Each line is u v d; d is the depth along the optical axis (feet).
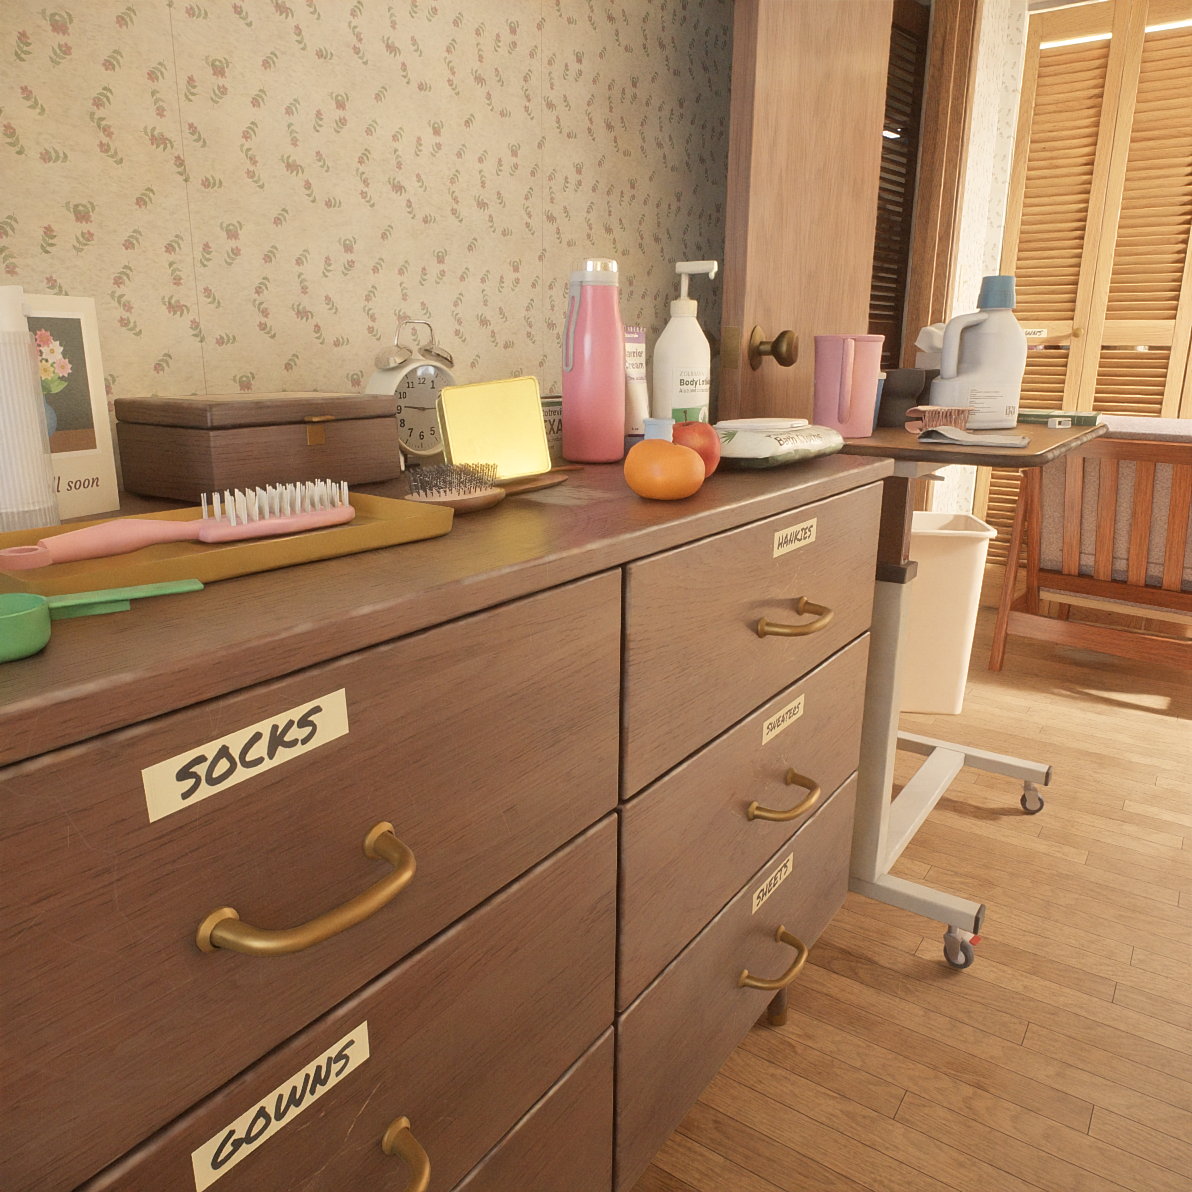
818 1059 4.049
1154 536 8.197
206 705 1.291
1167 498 7.973
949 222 9.177
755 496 2.664
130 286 2.612
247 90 2.813
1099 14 9.386
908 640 7.780
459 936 1.843
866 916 5.085
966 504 11.015
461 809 1.788
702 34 4.877
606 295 3.248
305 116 2.992
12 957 1.118
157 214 2.644
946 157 9.073
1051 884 5.409
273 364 3.034
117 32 2.480
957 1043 4.151
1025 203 10.138
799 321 5.196
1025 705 8.177
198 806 1.301
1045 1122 3.725
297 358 3.107
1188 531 7.989
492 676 1.805
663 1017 2.710
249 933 1.320
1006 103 9.930
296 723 1.421
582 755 2.121
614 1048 2.524
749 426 3.270
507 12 3.671
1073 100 9.710
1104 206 9.729
